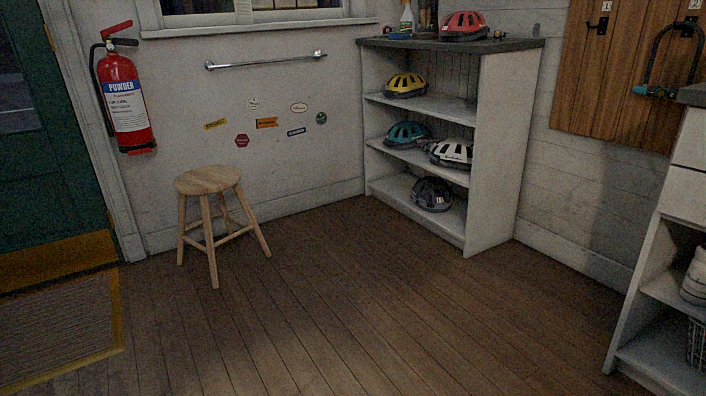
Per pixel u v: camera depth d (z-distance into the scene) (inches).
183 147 76.15
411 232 83.47
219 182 66.80
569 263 69.85
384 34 81.47
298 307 63.80
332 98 88.66
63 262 72.46
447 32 65.37
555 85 64.48
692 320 42.82
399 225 86.39
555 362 51.79
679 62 49.08
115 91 61.72
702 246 39.42
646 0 50.39
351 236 83.11
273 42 77.81
